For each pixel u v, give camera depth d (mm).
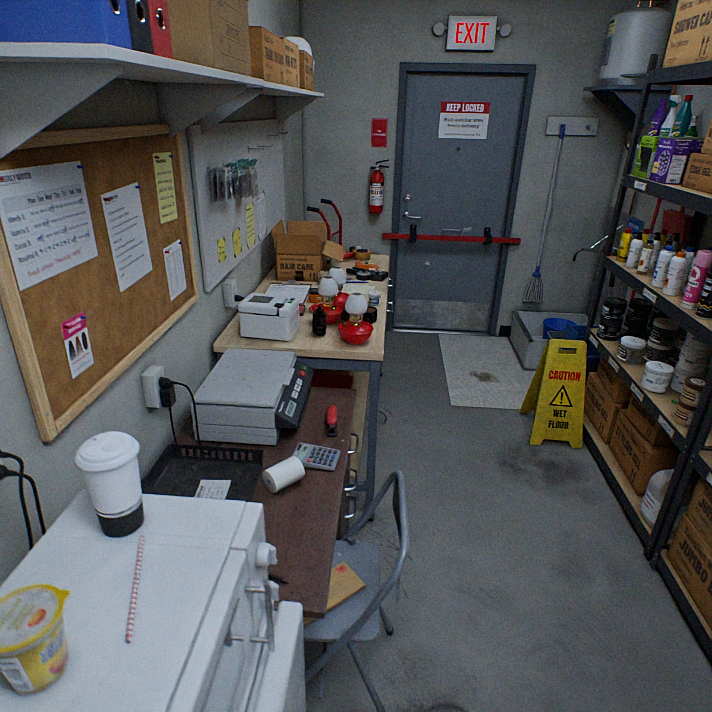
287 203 3479
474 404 3407
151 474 1495
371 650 1847
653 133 3034
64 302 1112
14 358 990
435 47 3579
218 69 1183
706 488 1914
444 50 3583
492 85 3695
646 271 2526
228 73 1251
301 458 1623
